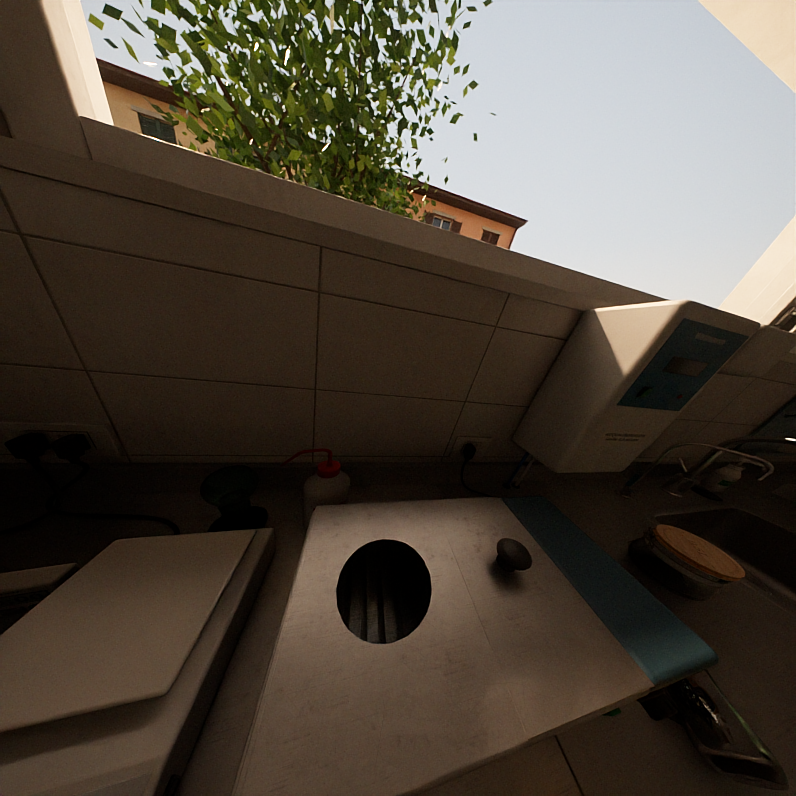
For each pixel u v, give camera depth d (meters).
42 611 0.177
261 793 0.098
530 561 0.206
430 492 0.505
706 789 0.186
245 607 0.232
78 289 0.255
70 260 0.242
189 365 0.317
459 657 0.151
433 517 0.269
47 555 0.277
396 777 0.106
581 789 0.178
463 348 0.391
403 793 0.103
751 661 0.280
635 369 0.310
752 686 0.257
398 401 0.419
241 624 0.227
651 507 0.580
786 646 0.303
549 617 0.182
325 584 0.181
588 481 0.663
